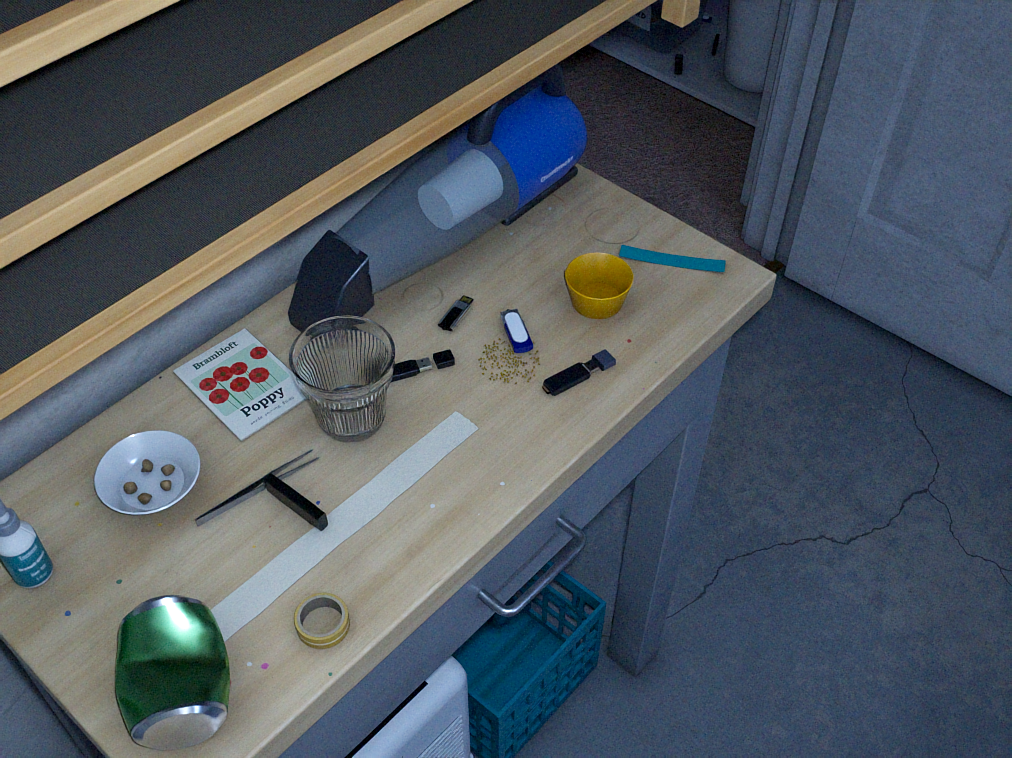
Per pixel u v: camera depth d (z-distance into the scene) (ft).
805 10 6.647
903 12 6.081
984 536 6.477
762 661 5.944
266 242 2.279
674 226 3.961
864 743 5.648
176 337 3.529
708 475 6.744
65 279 2.160
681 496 4.707
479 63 2.656
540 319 3.653
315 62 2.128
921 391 7.202
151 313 2.135
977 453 6.876
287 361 3.519
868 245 7.187
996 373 7.104
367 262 3.452
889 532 6.489
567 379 3.451
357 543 3.083
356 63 2.204
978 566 6.343
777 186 7.539
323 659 2.853
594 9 2.815
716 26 8.924
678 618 6.108
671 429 3.940
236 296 3.644
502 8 2.819
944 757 5.602
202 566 3.028
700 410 4.081
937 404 7.132
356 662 2.860
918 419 7.049
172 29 2.206
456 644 3.444
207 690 2.639
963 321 7.039
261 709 2.762
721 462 6.809
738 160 8.743
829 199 7.176
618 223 3.967
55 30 1.669
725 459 6.825
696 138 8.921
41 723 4.040
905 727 5.706
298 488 3.201
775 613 6.134
